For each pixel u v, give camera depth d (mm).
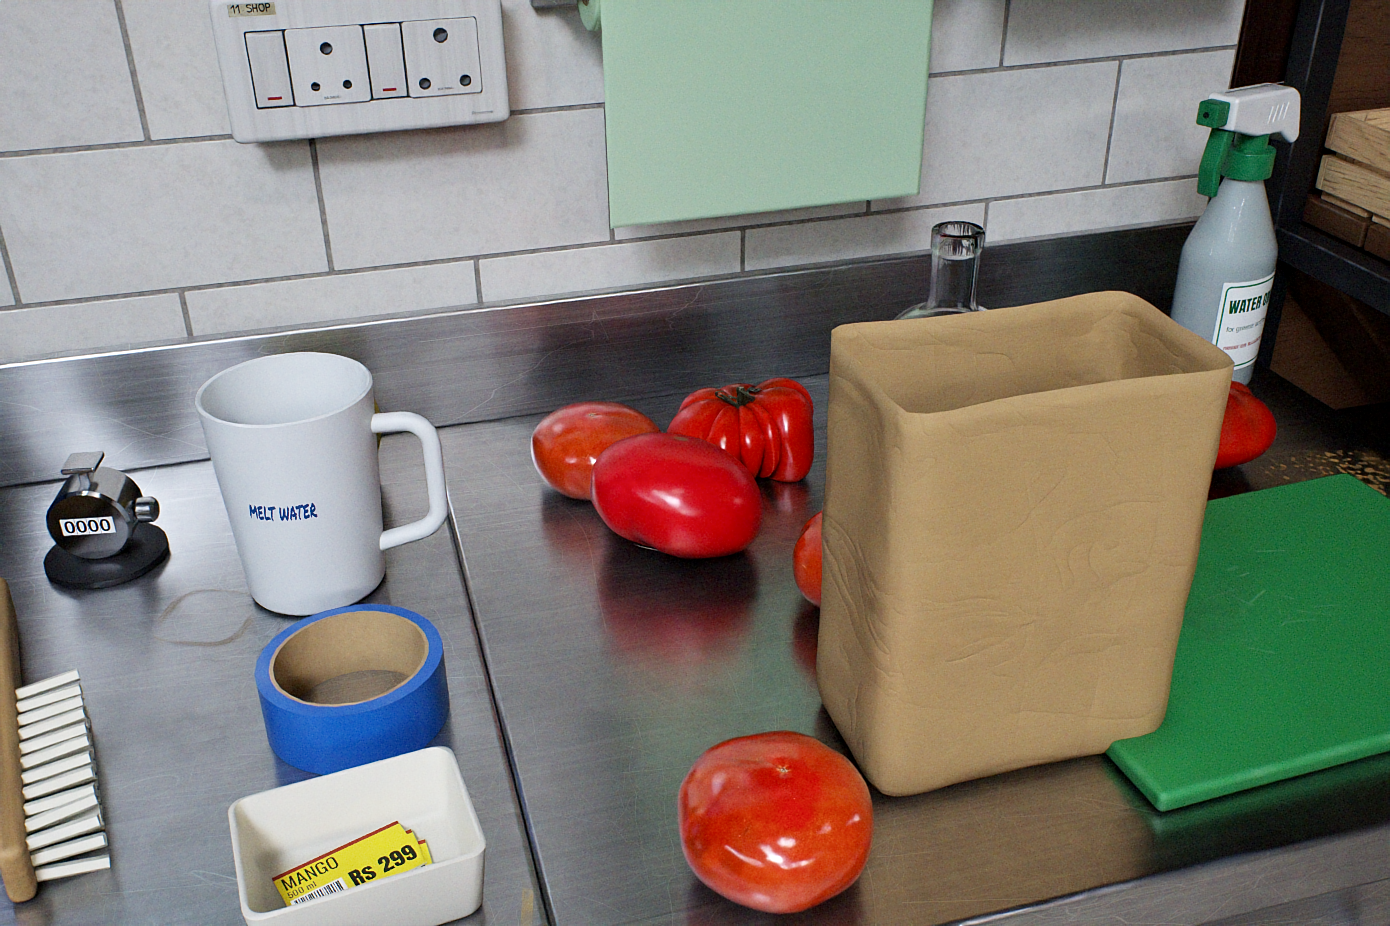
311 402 810
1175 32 1029
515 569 828
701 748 682
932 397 648
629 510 790
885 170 905
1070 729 653
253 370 791
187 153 878
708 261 1013
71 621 790
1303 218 1081
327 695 725
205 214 898
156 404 929
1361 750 661
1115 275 1093
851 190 905
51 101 843
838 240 1034
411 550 849
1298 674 707
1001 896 595
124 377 914
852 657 650
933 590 585
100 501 809
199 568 836
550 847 625
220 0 801
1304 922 670
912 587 582
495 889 603
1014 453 567
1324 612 754
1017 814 638
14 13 815
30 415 909
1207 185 940
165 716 713
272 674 680
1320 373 1185
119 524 818
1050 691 640
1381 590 772
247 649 762
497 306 964
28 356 899
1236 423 879
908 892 598
